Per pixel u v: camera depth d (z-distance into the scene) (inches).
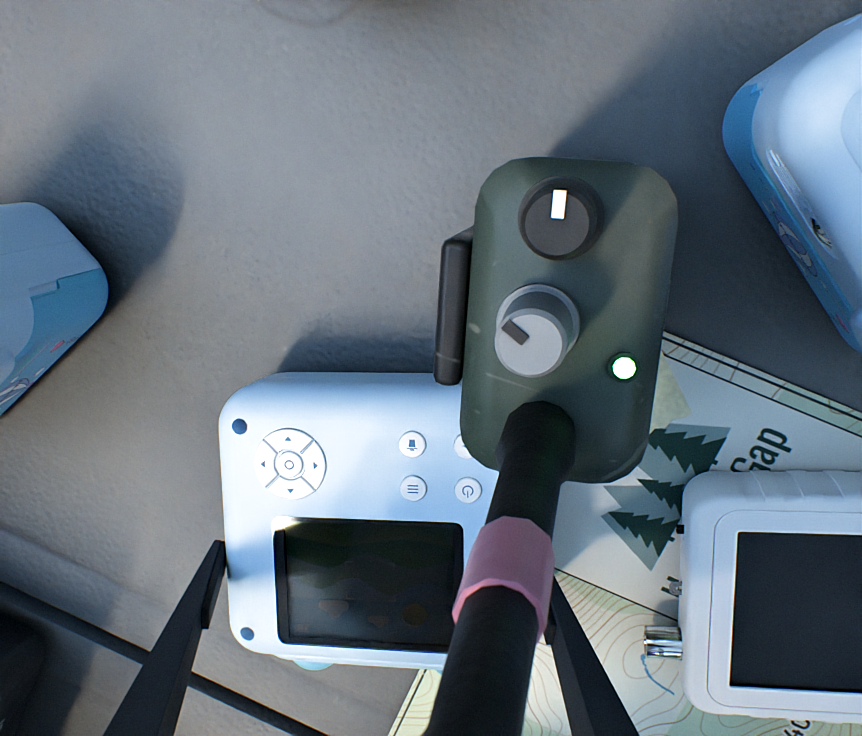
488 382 5.96
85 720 12.98
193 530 11.80
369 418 9.21
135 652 12.74
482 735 2.62
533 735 11.74
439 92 9.75
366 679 11.99
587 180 5.56
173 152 10.43
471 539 9.22
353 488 9.34
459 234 6.32
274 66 9.96
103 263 10.96
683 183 9.60
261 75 10.01
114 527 11.99
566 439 5.45
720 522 9.61
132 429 11.53
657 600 10.92
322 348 10.79
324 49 9.82
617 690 11.36
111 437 11.61
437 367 6.27
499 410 6.00
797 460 10.17
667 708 11.31
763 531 9.56
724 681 10.12
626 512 10.68
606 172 5.58
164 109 10.30
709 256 9.76
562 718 11.60
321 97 9.97
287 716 12.74
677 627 10.56
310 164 10.20
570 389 5.86
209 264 10.73
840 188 6.38
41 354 10.08
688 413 10.20
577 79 9.48
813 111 6.27
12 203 10.13
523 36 9.45
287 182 10.30
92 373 11.40
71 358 11.39
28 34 10.32
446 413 9.09
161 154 10.46
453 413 9.08
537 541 3.99
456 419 9.06
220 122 10.24
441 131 9.86
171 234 10.71
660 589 10.88
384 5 9.60
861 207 6.36
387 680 11.94
